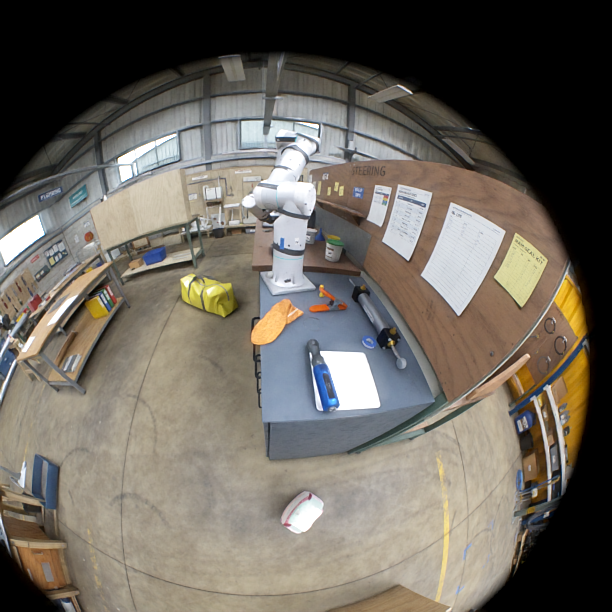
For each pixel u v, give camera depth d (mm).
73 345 1477
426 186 233
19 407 1040
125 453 1087
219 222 3662
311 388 467
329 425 479
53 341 1906
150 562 607
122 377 1491
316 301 683
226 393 1428
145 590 411
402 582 446
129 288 2563
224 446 1192
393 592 380
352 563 673
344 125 1355
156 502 912
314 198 442
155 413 1305
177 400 1381
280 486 1043
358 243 802
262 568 698
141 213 1664
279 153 428
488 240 134
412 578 438
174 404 1359
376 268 701
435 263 355
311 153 379
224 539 817
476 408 1253
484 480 756
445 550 494
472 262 216
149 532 762
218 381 1489
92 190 1785
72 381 1174
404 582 439
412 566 522
